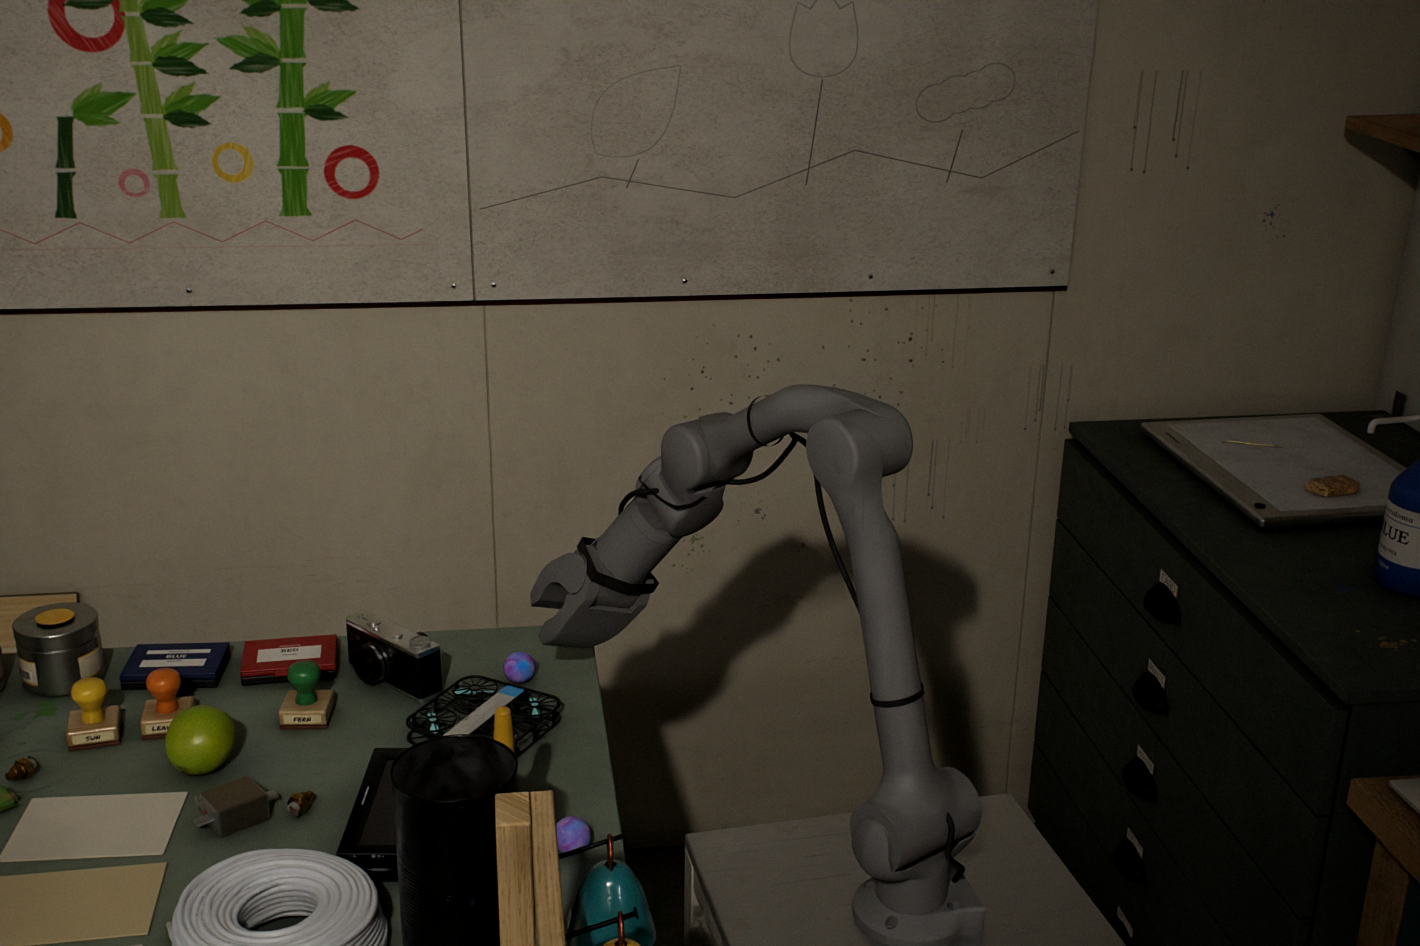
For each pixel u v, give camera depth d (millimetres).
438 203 2527
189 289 2526
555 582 1740
